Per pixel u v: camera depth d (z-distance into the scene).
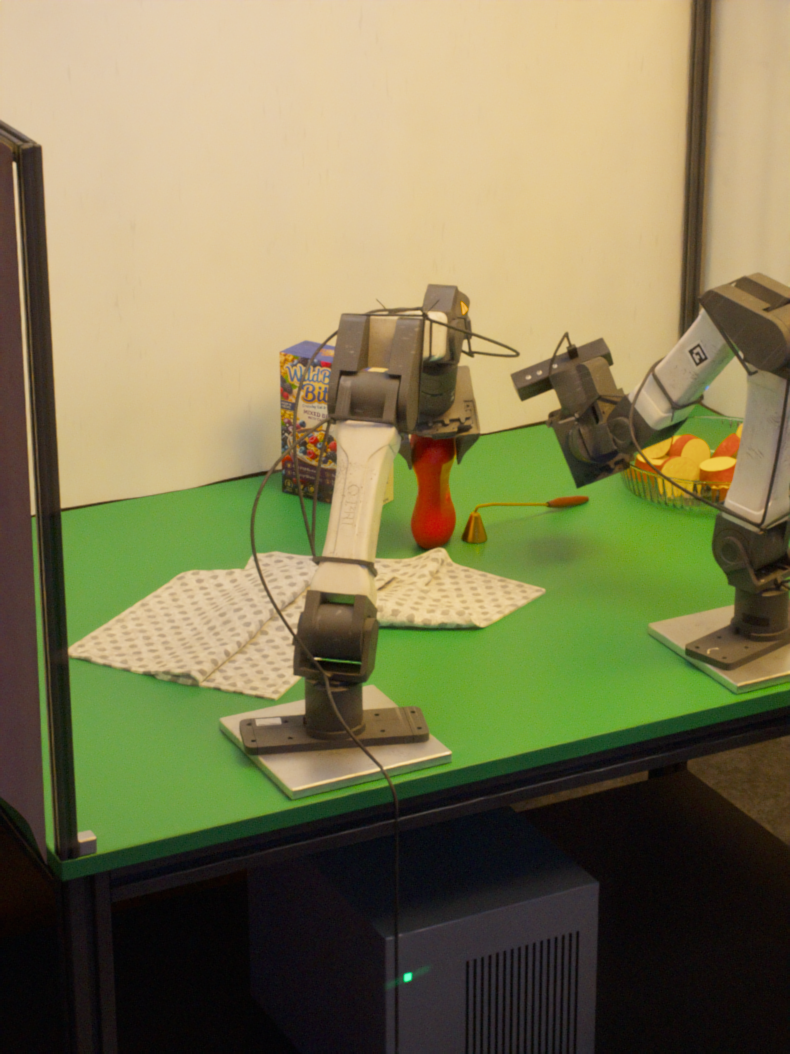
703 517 3.540
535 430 3.851
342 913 3.213
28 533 2.569
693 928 3.701
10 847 3.829
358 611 2.869
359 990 3.206
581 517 3.542
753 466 3.060
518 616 3.246
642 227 3.849
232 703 3.027
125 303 3.515
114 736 2.951
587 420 3.217
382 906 3.178
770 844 3.920
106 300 3.505
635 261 3.865
